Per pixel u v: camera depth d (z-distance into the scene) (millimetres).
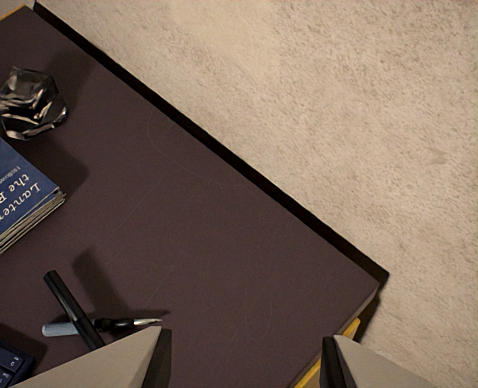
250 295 626
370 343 807
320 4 468
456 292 584
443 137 464
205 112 724
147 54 737
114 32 764
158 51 711
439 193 509
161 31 676
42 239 661
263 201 686
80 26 830
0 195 657
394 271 644
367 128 524
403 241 595
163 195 691
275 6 508
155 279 636
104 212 679
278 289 629
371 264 670
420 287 626
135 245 657
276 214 677
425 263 591
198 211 679
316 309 617
